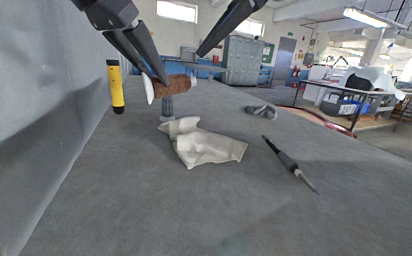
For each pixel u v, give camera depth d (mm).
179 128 403
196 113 613
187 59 6000
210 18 5836
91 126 1111
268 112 625
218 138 434
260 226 216
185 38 5748
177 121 414
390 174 363
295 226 221
